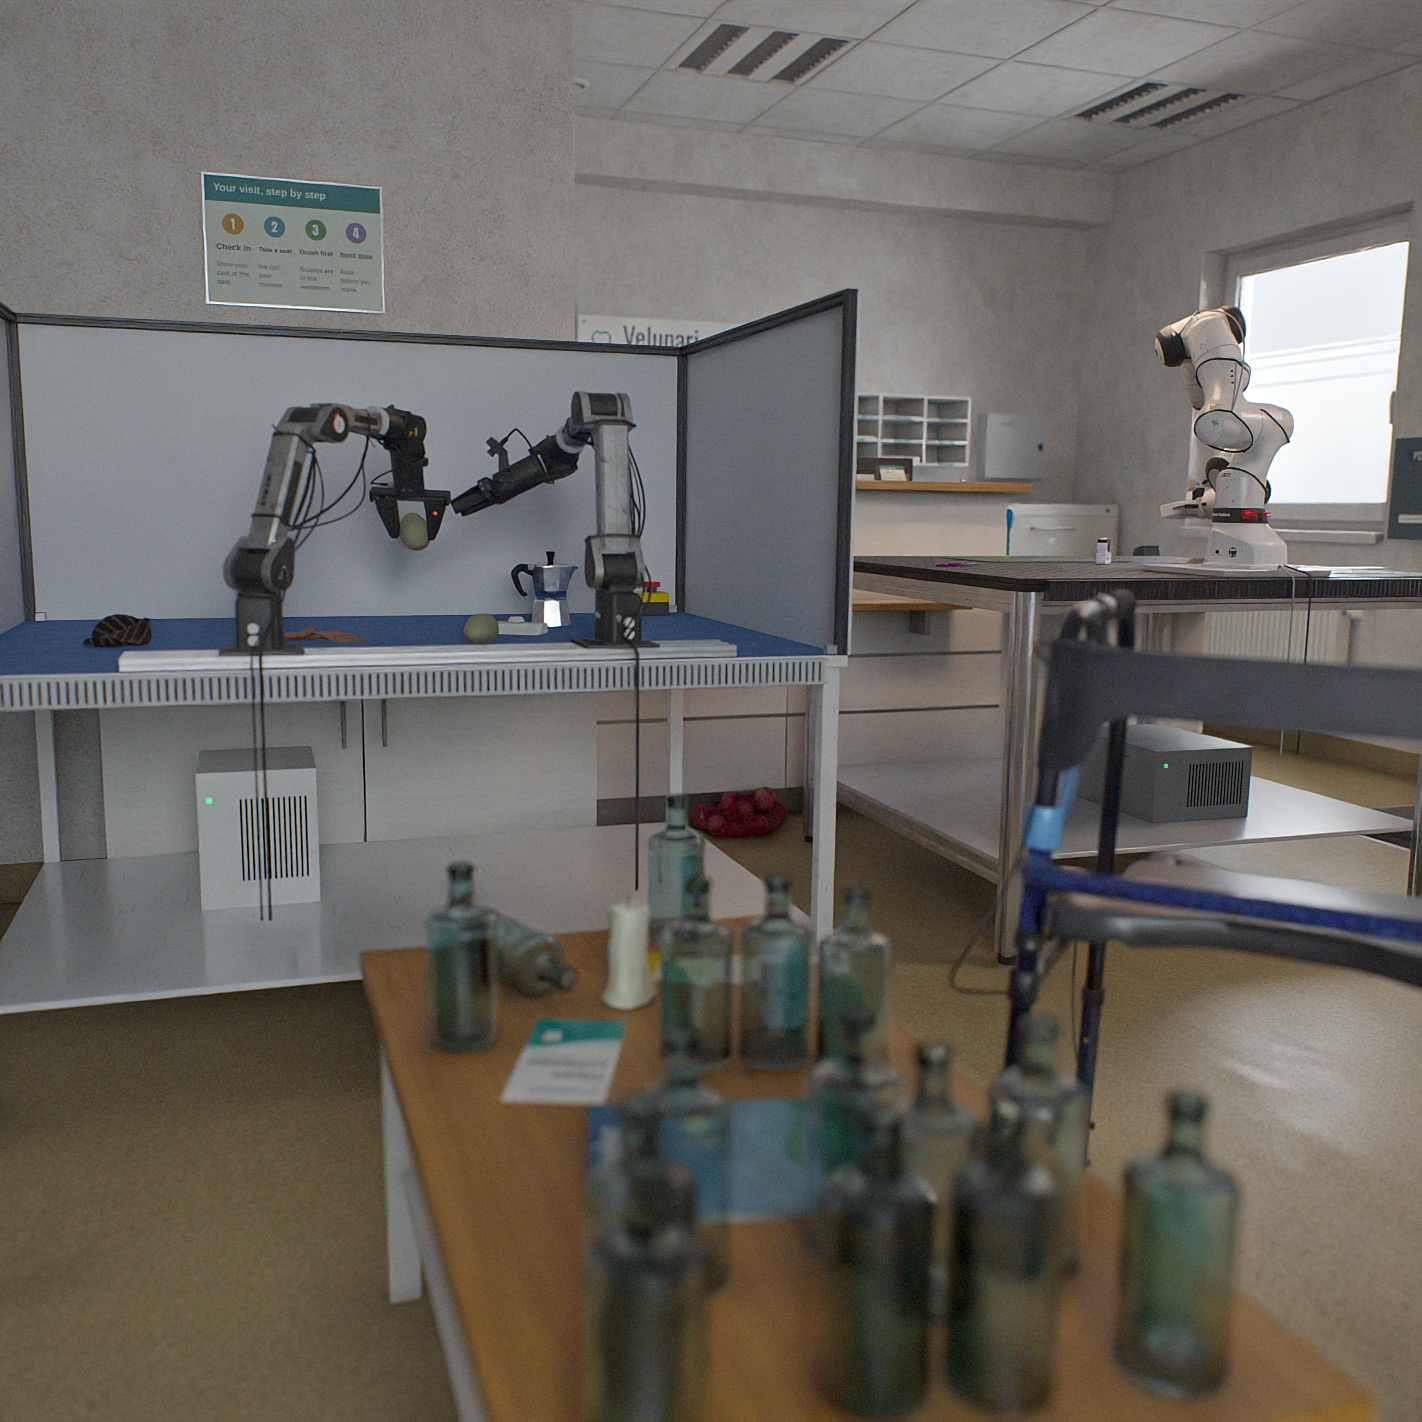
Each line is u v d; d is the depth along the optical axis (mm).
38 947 2397
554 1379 888
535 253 3617
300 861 2668
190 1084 2379
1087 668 1446
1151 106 5783
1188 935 1453
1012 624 2963
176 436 2948
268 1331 1676
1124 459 6904
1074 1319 961
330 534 3081
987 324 7017
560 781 3443
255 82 3334
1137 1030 2683
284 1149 2146
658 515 3321
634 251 6357
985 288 6983
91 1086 2365
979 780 3932
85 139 3231
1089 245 7113
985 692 4703
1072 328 7185
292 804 2647
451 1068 1372
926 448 6995
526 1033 1465
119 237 3286
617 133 6034
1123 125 6021
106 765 3082
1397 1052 2591
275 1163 2100
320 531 3073
